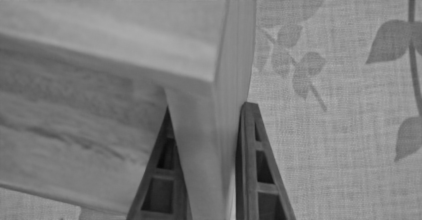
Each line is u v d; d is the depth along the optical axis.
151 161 0.291
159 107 0.337
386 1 0.676
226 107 0.240
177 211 0.279
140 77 0.200
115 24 0.195
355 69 0.664
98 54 0.194
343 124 0.656
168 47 0.194
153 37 0.194
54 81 0.339
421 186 0.648
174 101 0.209
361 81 0.663
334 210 0.643
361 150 0.652
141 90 0.338
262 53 0.665
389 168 0.650
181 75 0.193
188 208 0.331
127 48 0.194
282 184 0.292
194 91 0.200
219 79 0.206
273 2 0.673
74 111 0.337
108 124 0.336
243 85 0.305
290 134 0.653
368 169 0.649
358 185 0.647
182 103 0.209
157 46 0.194
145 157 0.334
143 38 0.194
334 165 0.649
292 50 0.666
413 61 0.667
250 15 0.291
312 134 0.653
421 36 0.671
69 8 0.195
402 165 0.651
